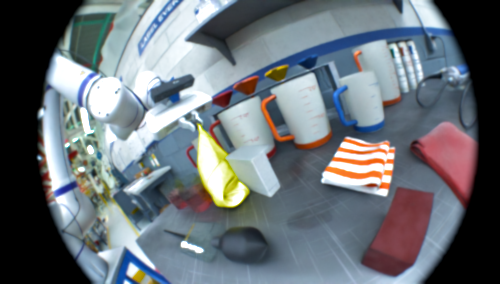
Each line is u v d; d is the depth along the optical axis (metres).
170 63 0.808
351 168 0.192
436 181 0.062
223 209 0.273
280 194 0.250
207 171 0.289
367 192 0.148
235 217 0.235
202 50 0.707
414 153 0.130
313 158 0.315
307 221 0.164
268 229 0.180
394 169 0.145
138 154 1.529
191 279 0.109
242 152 0.292
